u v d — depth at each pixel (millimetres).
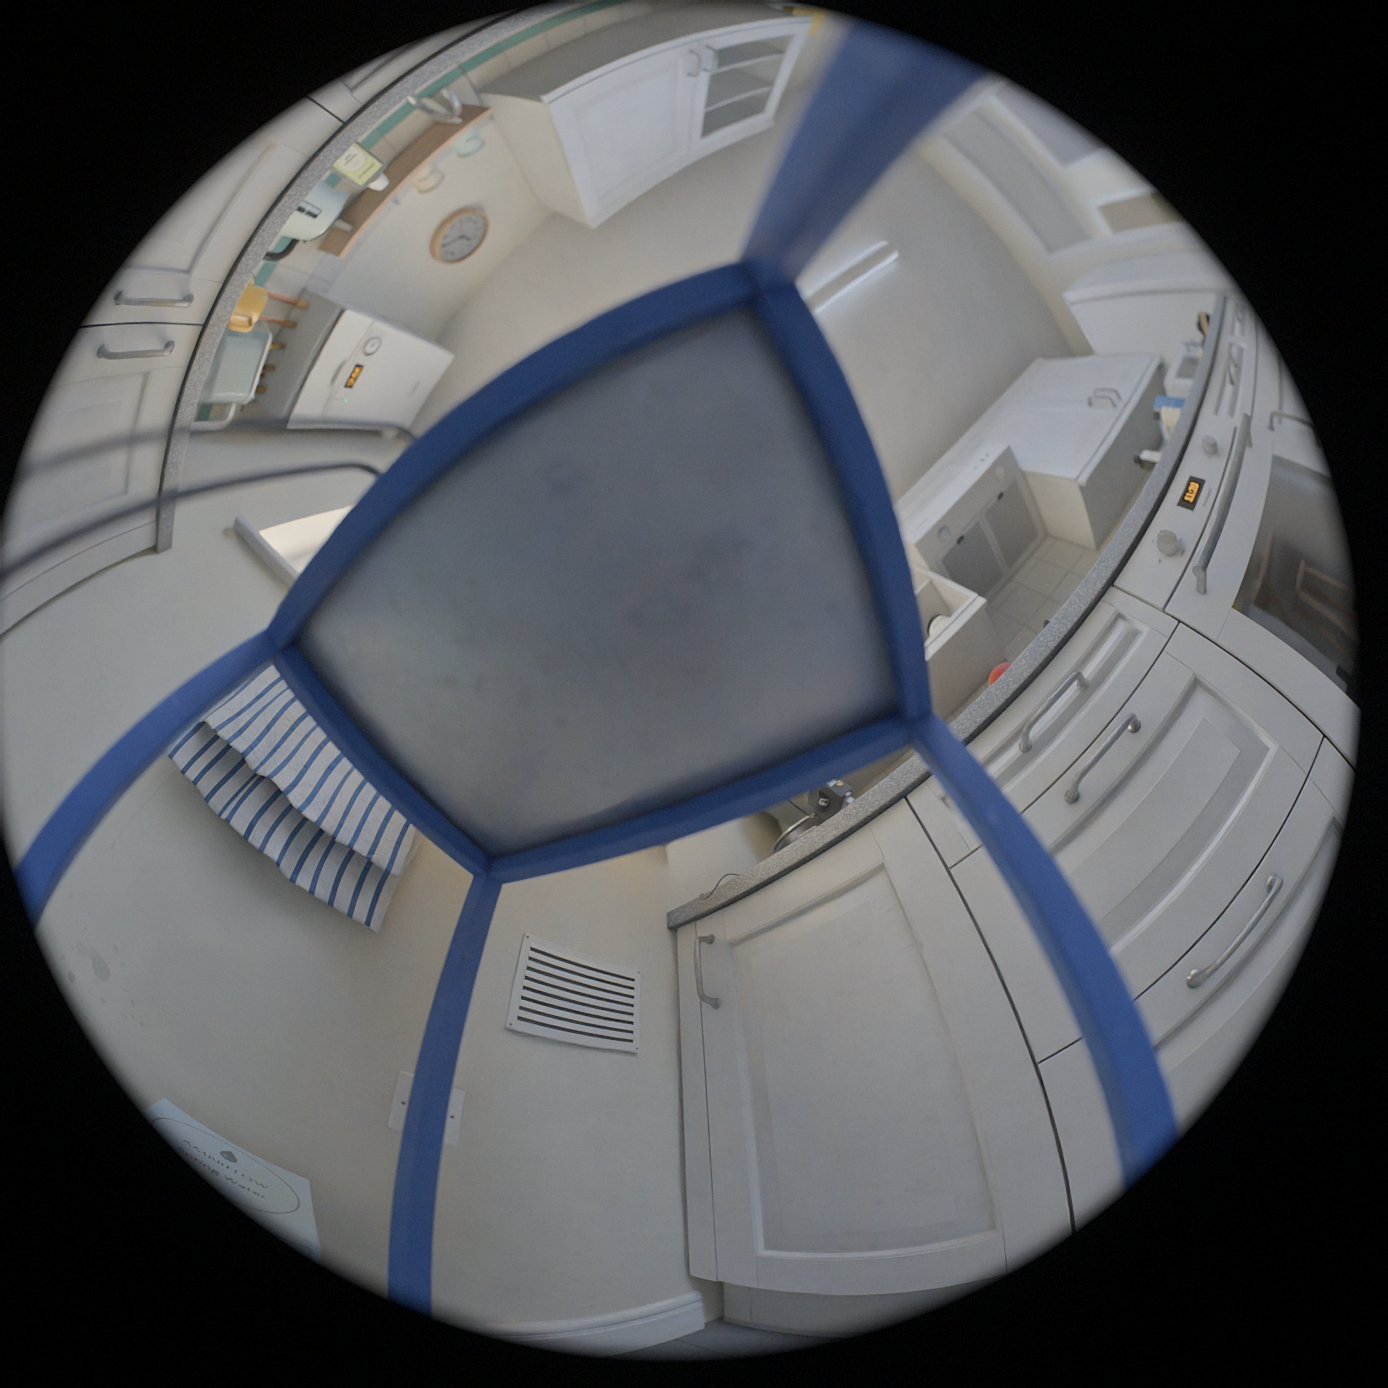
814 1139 211
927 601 1107
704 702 260
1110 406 523
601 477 188
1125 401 454
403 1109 161
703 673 249
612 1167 222
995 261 730
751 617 231
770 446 181
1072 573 828
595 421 173
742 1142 253
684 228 905
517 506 193
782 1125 251
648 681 251
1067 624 371
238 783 259
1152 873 142
